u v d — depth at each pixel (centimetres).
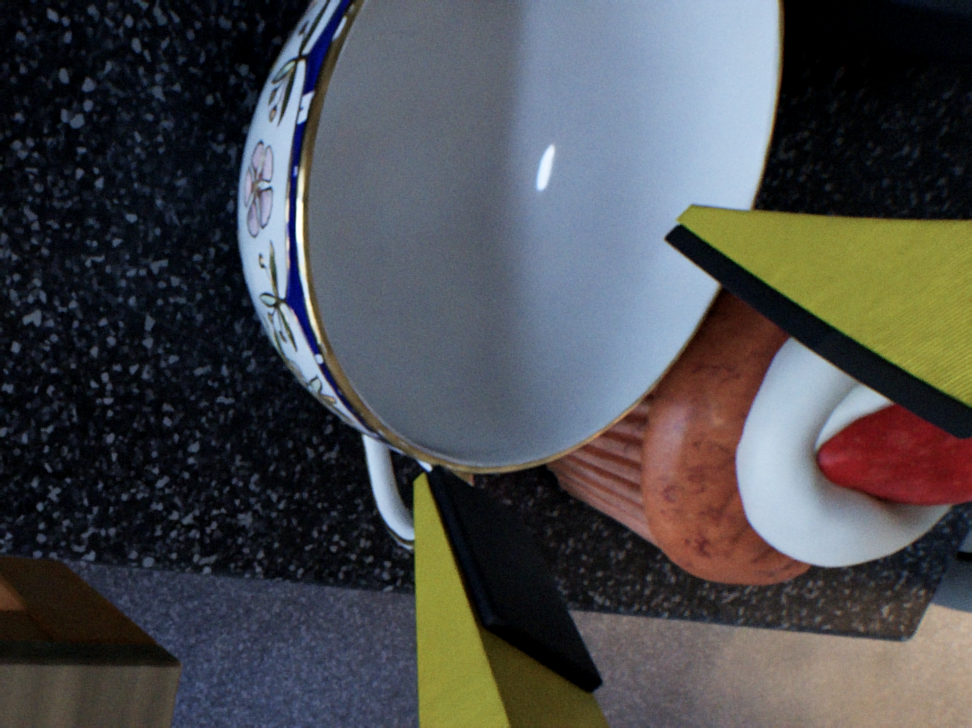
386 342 22.4
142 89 19.9
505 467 18.8
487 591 10.3
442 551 11.3
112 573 126.0
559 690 10.0
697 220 10.5
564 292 21.8
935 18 24.3
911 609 34.2
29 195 19.6
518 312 22.2
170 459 22.4
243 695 139.5
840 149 27.3
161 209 20.7
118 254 20.6
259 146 17.1
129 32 19.5
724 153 19.5
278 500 23.9
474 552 10.9
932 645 195.1
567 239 21.9
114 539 22.5
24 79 19.0
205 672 135.9
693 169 20.0
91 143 19.8
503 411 20.9
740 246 9.6
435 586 11.1
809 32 25.8
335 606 141.3
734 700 180.7
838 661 187.8
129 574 127.0
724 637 175.0
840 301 8.2
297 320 16.9
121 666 28.4
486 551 11.2
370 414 17.4
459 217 22.7
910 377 8.3
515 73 21.1
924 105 27.8
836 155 27.3
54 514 21.7
